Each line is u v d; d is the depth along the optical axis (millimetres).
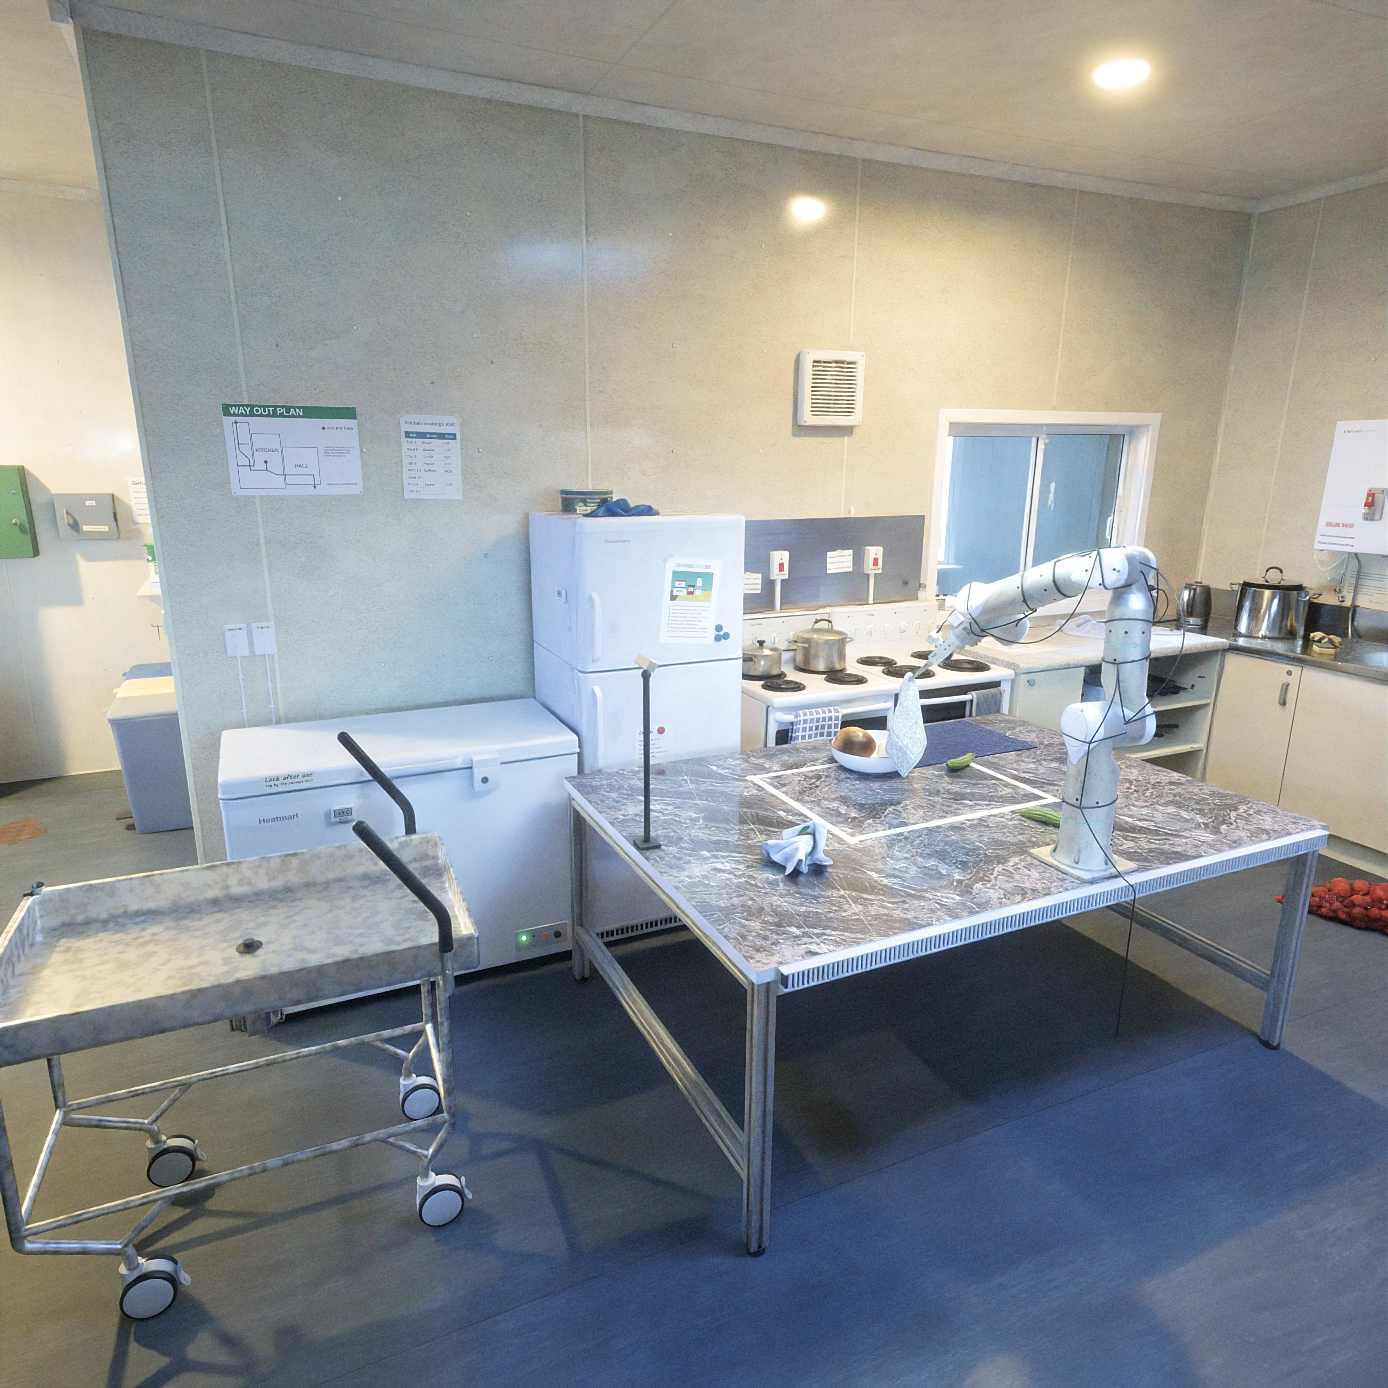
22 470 4821
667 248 3620
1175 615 5271
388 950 1936
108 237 2898
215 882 2337
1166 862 2473
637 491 3798
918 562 4464
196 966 2046
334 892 2381
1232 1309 2047
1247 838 2631
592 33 2852
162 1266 2020
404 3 2681
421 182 3217
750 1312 2019
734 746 3475
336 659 3461
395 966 1960
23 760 5161
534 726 3270
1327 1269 2151
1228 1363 1930
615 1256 2153
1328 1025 3044
